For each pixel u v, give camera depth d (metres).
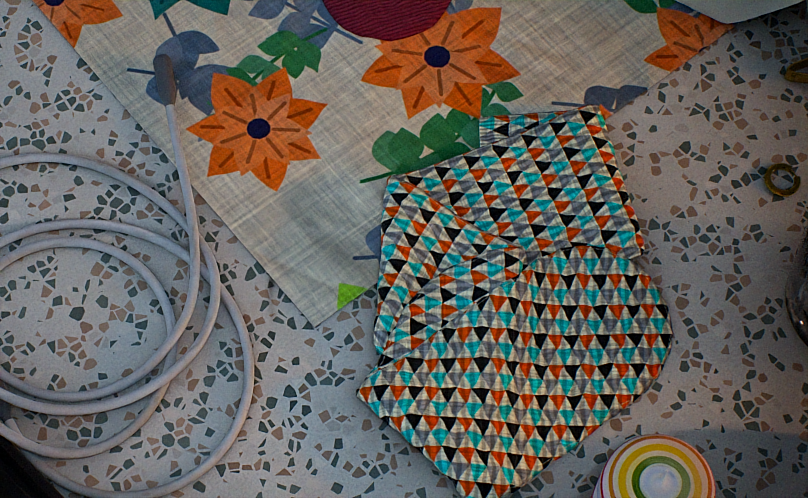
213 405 1.032
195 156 1.095
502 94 1.109
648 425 1.021
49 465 1.019
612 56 1.118
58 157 1.093
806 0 1.127
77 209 1.084
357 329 1.049
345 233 1.072
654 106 1.105
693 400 1.027
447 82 1.113
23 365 1.044
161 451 1.021
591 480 1.009
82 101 1.114
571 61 1.117
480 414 1.010
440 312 1.040
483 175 1.079
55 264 1.069
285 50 1.124
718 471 1.009
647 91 1.110
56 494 0.989
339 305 1.054
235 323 1.048
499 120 1.097
